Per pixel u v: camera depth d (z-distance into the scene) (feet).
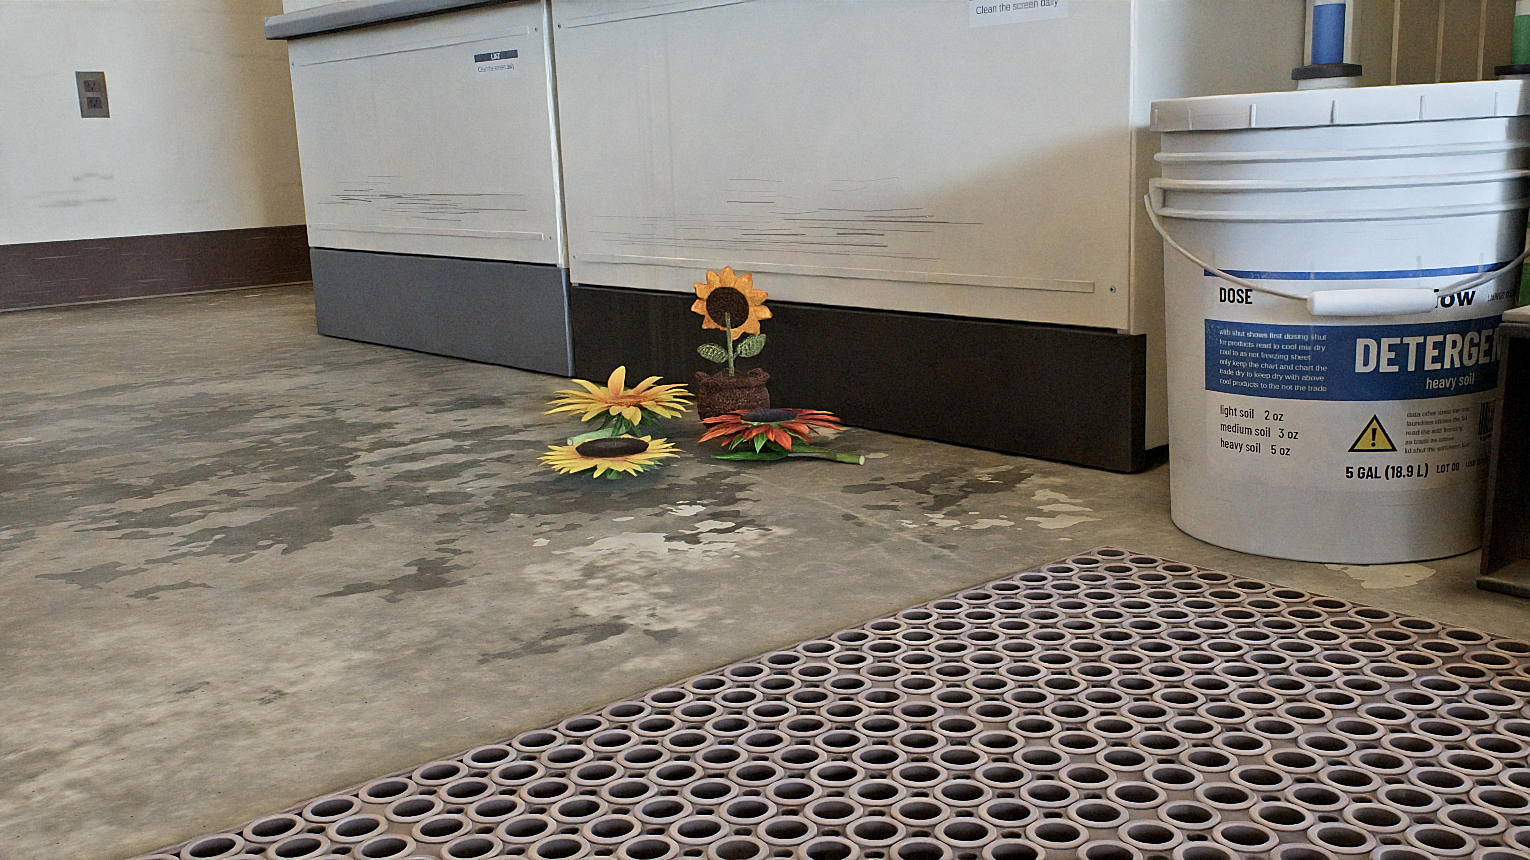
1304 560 3.971
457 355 8.410
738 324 5.975
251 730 3.114
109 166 12.557
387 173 8.685
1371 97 3.625
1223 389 4.016
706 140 6.412
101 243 12.574
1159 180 4.173
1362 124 3.668
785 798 2.670
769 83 6.047
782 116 6.019
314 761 2.941
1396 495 3.877
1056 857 2.367
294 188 13.604
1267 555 4.022
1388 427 3.831
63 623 3.896
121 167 12.619
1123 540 4.247
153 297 12.875
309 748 3.006
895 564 4.102
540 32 7.246
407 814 2.665
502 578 4.125
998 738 2.847
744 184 6.266
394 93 8.464
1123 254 4.872
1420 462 3.858
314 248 9.648
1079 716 2.969
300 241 13.684
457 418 6.600
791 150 6.010
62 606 4.045
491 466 5.578
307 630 3.749
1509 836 2.375
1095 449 5.090
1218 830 2.425
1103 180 4.886
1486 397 3.899
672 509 4.815
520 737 2.918
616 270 7.080
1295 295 3.755
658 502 4.916
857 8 5.607
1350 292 3.690
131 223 12.725
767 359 6.342
